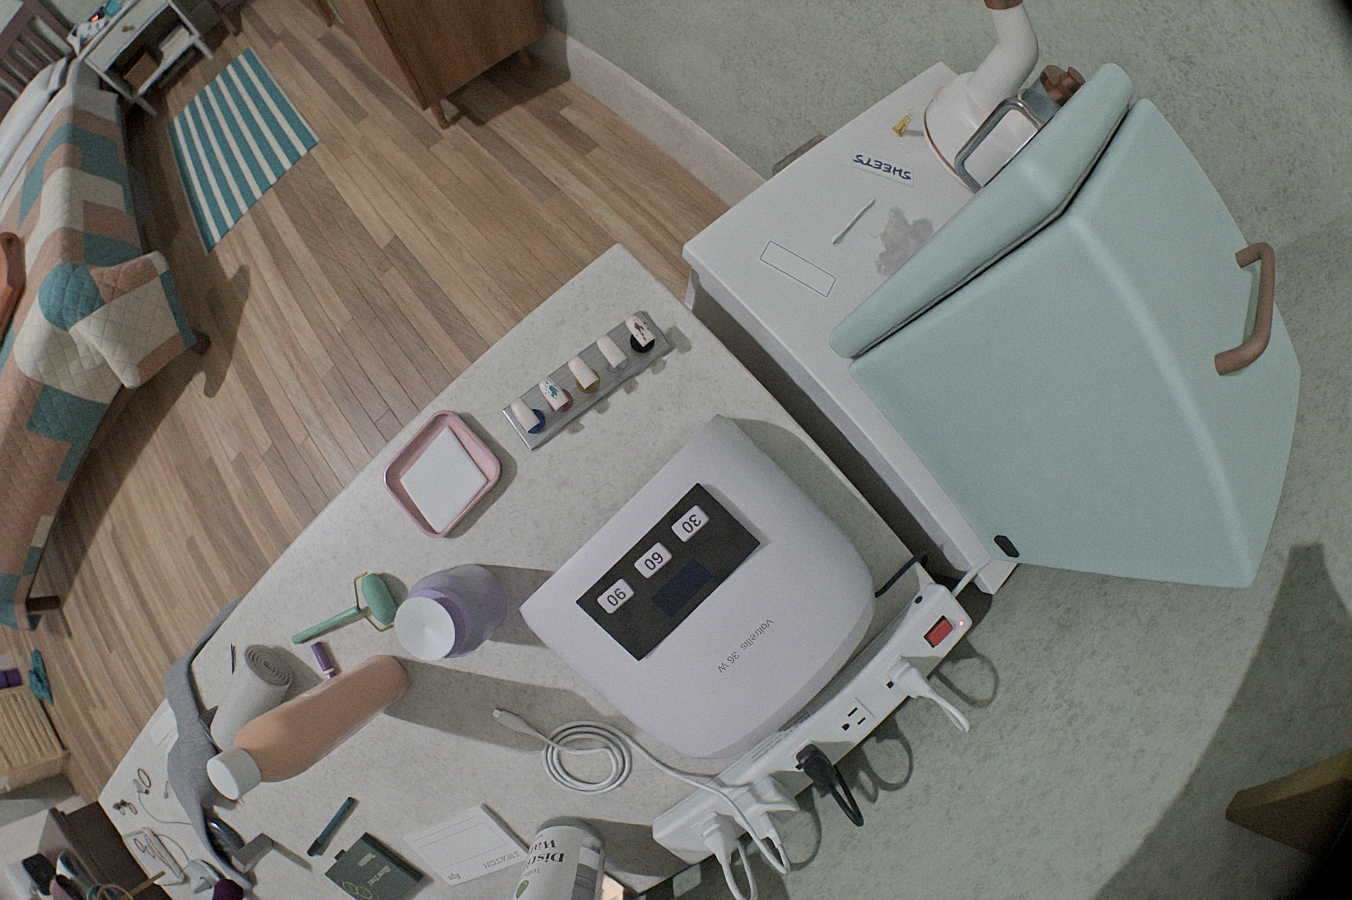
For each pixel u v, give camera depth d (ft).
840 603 0.941
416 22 2.765
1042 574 1.144
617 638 0.904
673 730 0.925
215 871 0.988
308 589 1.208
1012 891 0.433
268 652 1.143
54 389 2.375
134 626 3.450
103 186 2.886
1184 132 0.835
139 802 1.019
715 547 0.929
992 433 0.863
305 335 3.904
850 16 1.752
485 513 1.242
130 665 3.368
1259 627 0.358
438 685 1.170
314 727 0.736
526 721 1.156
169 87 4.697
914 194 1.376
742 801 0.971
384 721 1.150
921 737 1.032
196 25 4.278
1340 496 0.260
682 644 0.908
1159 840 0.271
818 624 0.916
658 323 1.312
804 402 1.512
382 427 3.770
